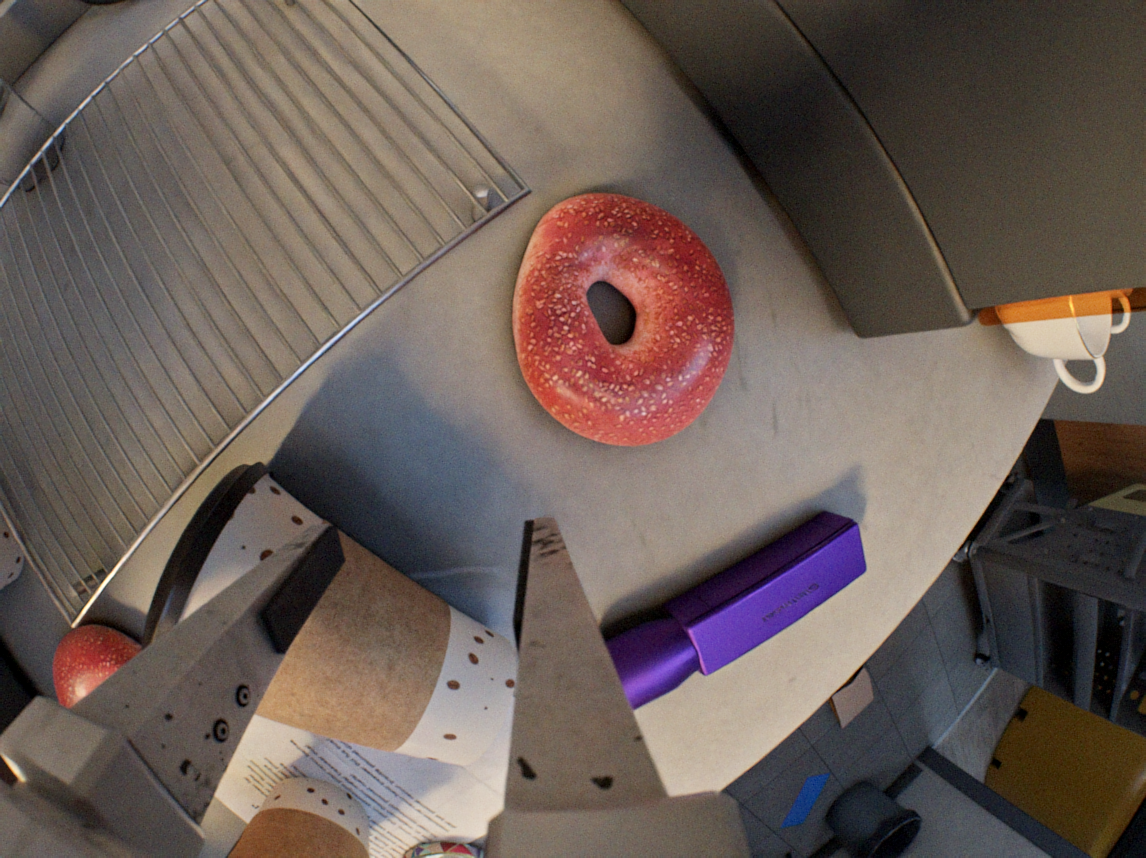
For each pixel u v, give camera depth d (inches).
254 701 2.40
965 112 3.76
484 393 7.47
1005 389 9.89
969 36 3.03
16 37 3.84
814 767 51.73
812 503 8.68
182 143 5.23
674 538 8.16
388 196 7.02
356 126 6.83
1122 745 36.96
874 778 54.92
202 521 4.28
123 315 6.19
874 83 4.59
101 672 5.38
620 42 7.56
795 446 8.53
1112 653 35.81
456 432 7.42
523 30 7.23
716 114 7.97
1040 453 52.98
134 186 5.12
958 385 9.43
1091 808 35.36
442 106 7.08
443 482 7.42
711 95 7.28
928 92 4.02
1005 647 48.25
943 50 3.44
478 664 5.80
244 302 6.67
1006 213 4.10
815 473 8.65
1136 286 2.84
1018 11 2.31
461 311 7.34
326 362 6.99
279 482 6.93
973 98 3.54
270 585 2.87
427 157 7.09
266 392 6.83
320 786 6.92
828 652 9.02
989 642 51.26
